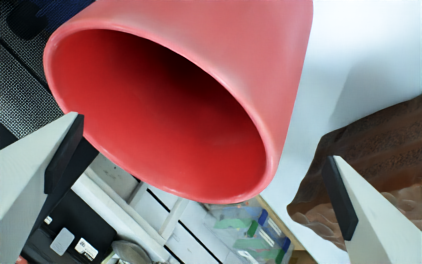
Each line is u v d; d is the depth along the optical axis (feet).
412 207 0.724
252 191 0.699
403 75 0.859
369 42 0.841
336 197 0.451
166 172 0.828
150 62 0.876
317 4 0.831
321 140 1.007
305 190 0.915
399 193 0.714
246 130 0.819
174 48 0.546
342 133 0.962
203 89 0.907
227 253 6.508
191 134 0.861
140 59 0.861
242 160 0.777
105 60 0.800
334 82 0.941
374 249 0.370
